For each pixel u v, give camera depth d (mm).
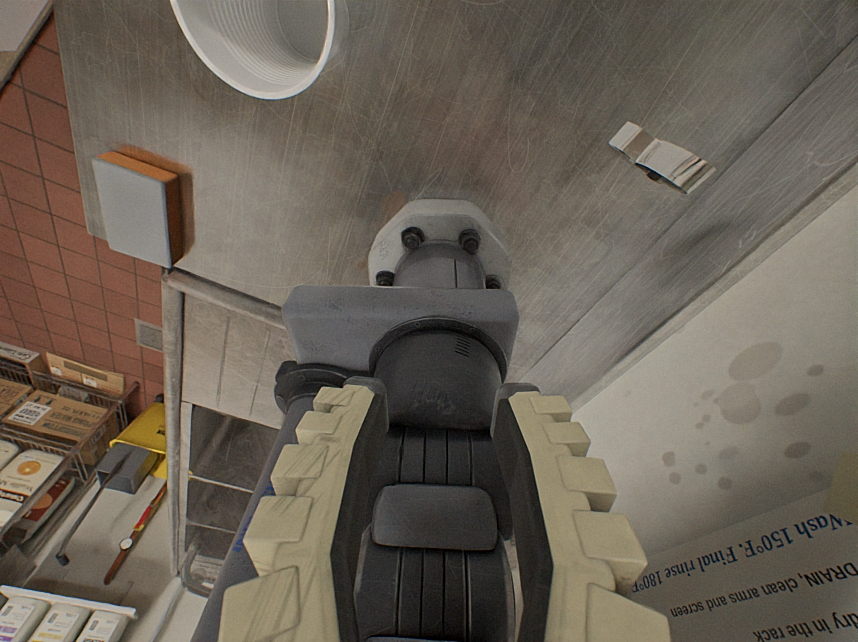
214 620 169
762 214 293
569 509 71
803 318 257
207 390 620
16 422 1740
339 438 88
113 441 1781
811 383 240
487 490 180
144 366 1938
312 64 282
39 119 1160
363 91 318
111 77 320
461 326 248
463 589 150
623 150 314
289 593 57
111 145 359
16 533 1600
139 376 1996
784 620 204
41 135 1193
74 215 1379
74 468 1965
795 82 296
